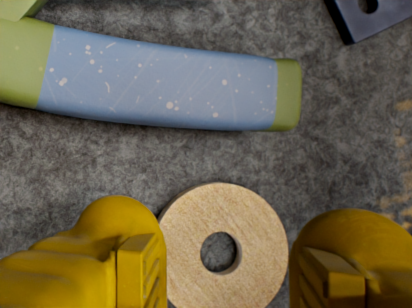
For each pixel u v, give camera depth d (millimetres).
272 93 151
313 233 106
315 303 89
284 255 176
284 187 181
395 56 185
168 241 173
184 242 174
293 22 183
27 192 175
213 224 174
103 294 93
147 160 178
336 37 184
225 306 174
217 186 175
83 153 177
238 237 175
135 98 150
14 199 174
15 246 174
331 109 183
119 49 150
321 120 183
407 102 185
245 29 182
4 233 174
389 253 95
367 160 183
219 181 179
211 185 175
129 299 96
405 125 185
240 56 152
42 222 175
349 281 81
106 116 153
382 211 183
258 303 174
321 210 181
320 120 183
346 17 179
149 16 180
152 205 178
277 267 175
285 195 181
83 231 124
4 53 149
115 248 104
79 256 99
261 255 175
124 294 97
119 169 177
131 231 117
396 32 186
